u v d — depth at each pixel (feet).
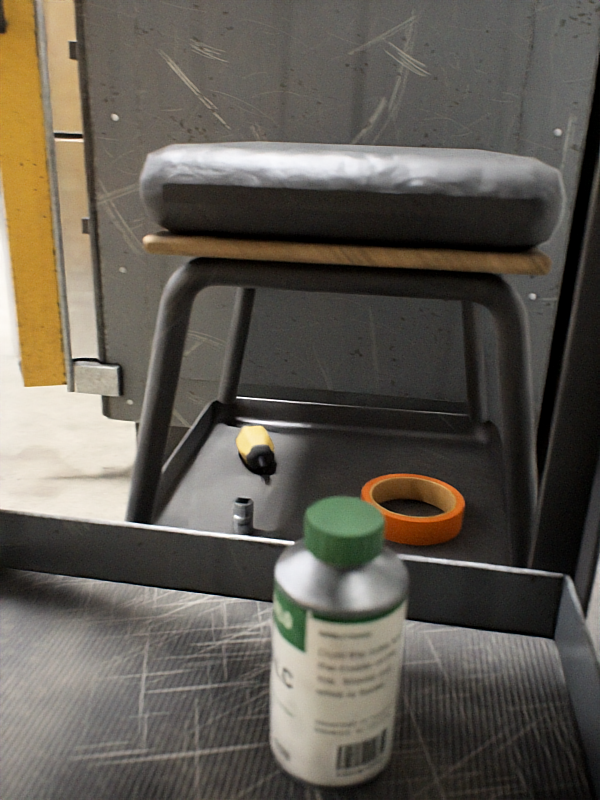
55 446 3.503
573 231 2.850
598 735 1.205
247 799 1.161
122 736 1.271
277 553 1.606
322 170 1.428
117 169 2.764
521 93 2.448
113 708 1.332
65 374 3.061
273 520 2.167
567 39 2.376
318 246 1.487
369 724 1.139
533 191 1.383
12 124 2.681
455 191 1.399
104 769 1.205
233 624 1.568
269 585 1.639
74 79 3.922
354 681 1.095
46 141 2.731
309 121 2.588
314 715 1.125
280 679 1.158
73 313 4.359
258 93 2.584
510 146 2.510
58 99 3.939
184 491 2.322
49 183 2.787
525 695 1.399
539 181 1.384
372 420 2.833
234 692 1.379
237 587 1.655
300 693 1.124
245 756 1.240
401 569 1.141
